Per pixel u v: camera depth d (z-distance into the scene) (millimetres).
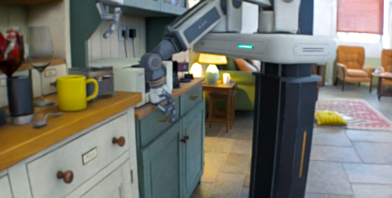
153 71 1114
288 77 1206
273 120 1285
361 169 2405
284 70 1220
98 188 840
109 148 894
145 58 1106
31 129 614
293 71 1204
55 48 1062
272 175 1315
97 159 832
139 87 1228
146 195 1237
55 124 656
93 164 813
